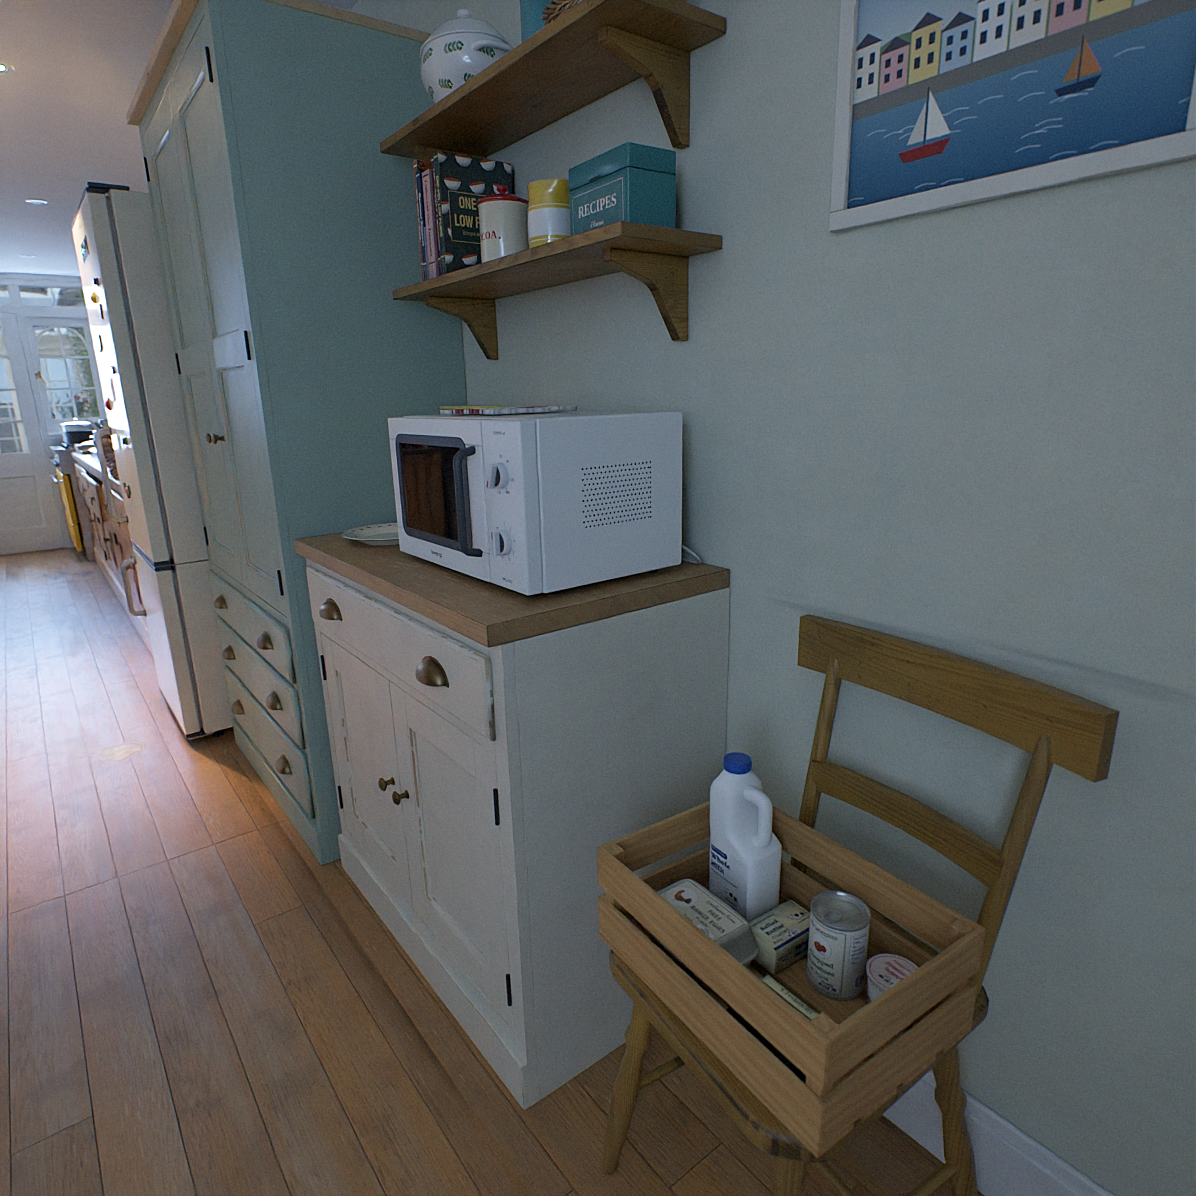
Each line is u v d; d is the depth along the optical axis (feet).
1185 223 2.496
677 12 3.573
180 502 8.366
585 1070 4.536
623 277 4.718
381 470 6.227
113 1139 4.173
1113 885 3.061
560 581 3.868
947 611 3.419
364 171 5.677
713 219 4.071
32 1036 4.874
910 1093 4.014
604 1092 4.389
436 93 4.962
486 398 6.316
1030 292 2.908
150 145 7.016
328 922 5.888
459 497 3.917
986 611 3.276
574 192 4.159
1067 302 2.814
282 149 5.312
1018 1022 3.504
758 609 4.330
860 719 3.906
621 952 3.399
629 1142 4.101
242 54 5.051
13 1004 5.142
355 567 4.766
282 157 5.322
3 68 7.924
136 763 8.587
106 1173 3.986
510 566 3.847
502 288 5.305
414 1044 4.751
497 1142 4.109
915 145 3.123
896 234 3.286
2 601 16.006
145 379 7.931
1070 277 2.791
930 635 3.507
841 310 3.565
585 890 4.226
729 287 4.070
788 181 3.663
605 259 3.966
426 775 4.731
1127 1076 3.151
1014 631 3.196
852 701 3.926
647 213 3.883
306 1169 3.987
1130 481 2.759
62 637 13.374
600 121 4.625
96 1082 4.531
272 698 6.711
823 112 3.451
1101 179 2.658
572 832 4.073
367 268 5.834
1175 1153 3.051
